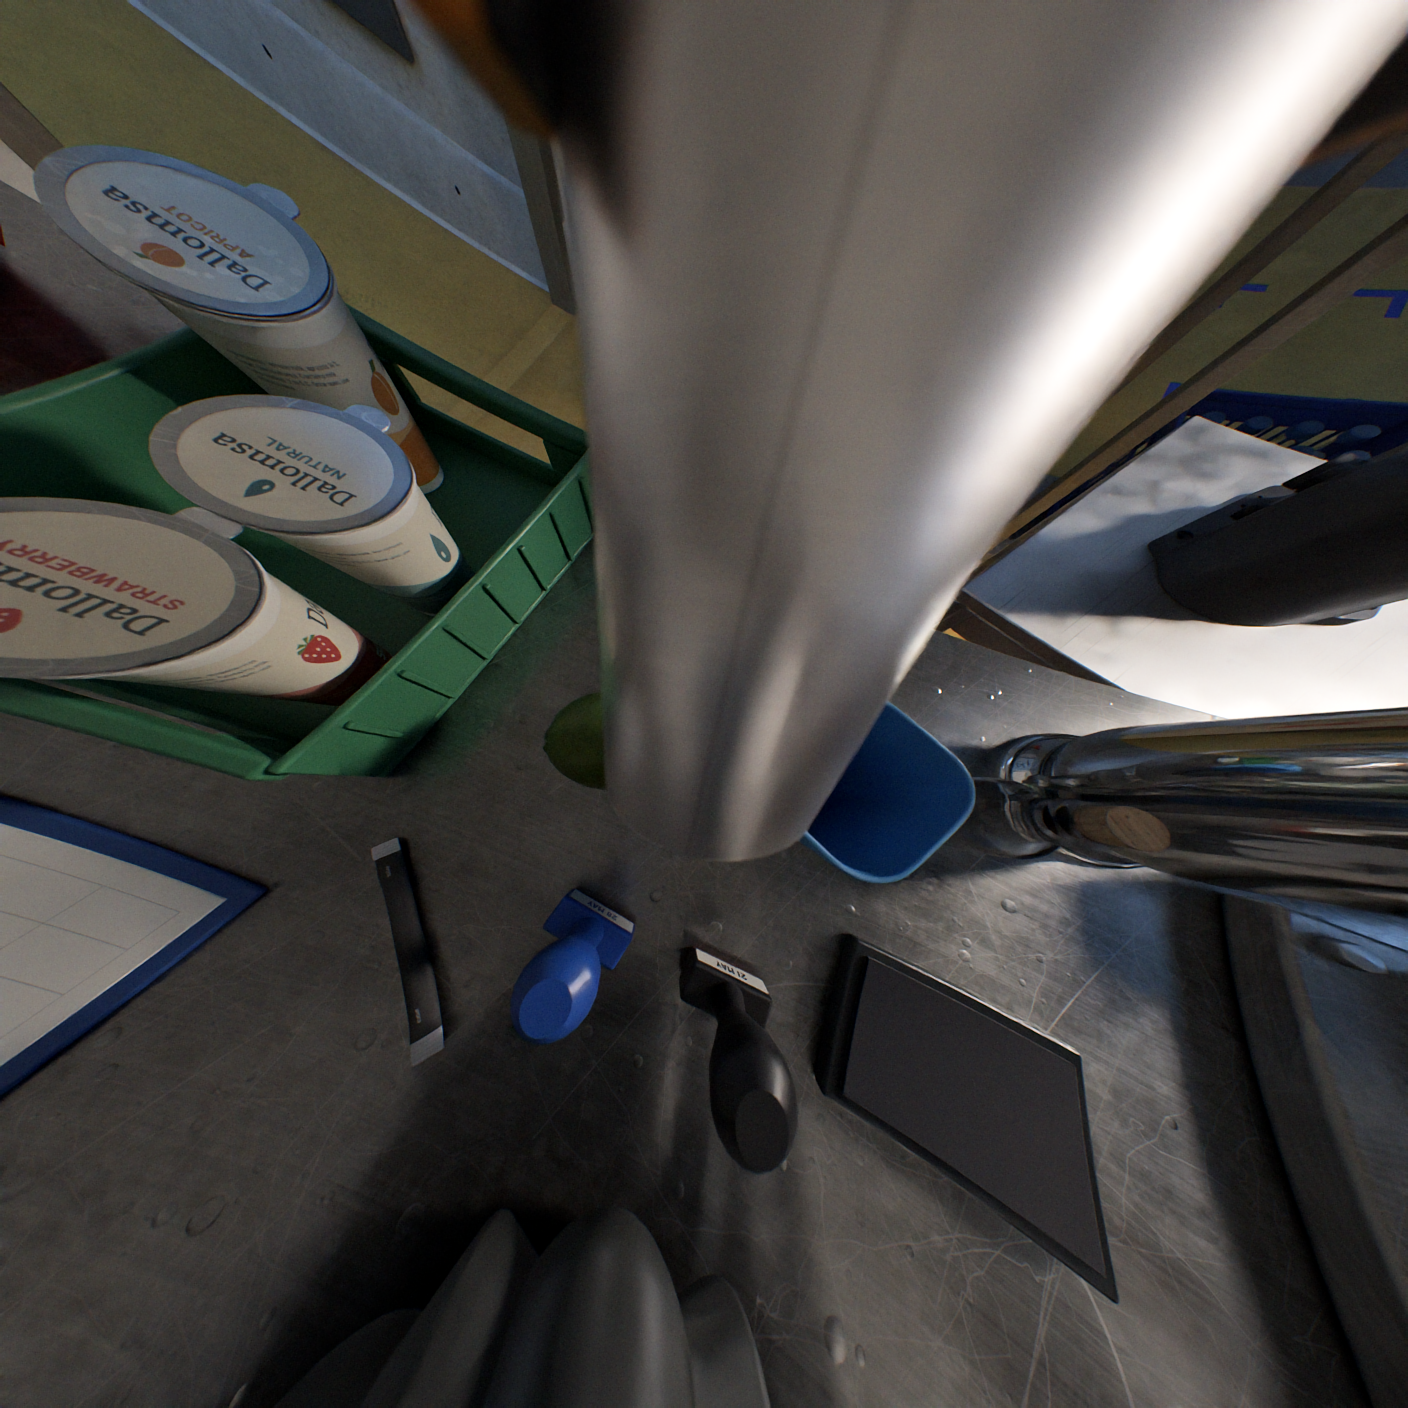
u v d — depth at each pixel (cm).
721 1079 11.0
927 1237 15.9
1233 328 180.1
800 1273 15.3
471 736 20.0
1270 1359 16.4
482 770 19.5
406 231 159.3
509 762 19.7
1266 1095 18.2
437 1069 15.8
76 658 11.7
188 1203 14.8
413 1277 14.6
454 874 17.8
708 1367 12.0
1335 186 80.3
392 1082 15.6
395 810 18.5
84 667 11.6
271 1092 15.5
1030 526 112.0
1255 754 11.3
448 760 19.5
